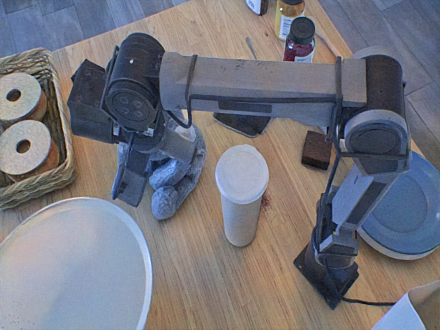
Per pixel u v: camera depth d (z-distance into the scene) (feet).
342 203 1.956
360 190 1.794
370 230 2.580
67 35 7.694
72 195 2.857
